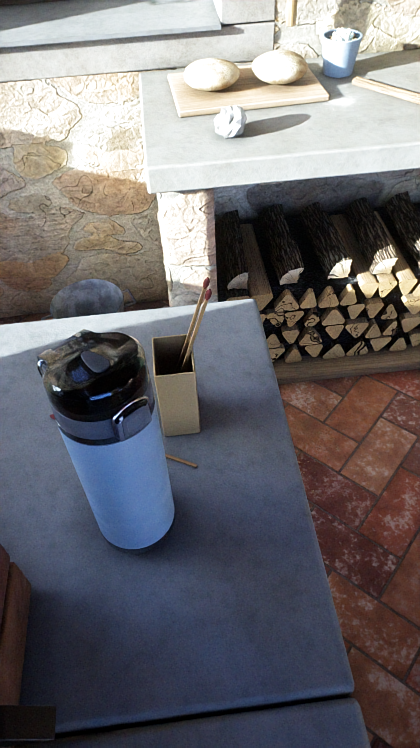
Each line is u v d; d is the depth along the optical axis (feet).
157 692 1.578
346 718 1.518
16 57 5.186
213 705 1.554
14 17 5.371
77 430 1.323
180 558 1.838
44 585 1.796
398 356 6.564
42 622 1.719
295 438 6.001
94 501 1.610
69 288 6.683
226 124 4.259
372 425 6.086
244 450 2.112
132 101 5.596
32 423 2.239
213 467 2.067
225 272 5.996
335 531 5.274
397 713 4.267
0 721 1.144
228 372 2.381
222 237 6.302
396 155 4.278
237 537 1.879
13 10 5.485
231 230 6.180
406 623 4.700
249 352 2.455
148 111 4.775
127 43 5.201
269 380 2.341
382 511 5.392
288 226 6.571
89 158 5.971
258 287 5.807
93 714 1.548
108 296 6.827
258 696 1.563
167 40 5.219
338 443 5.936
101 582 1.795
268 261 6.137
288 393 6.424
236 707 1.556
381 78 5.048
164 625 1.699
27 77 5.323
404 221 6.236
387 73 5.119
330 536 5.243
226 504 1.963
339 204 6.746
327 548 5.166
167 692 1.577
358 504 5.455
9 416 2.267
